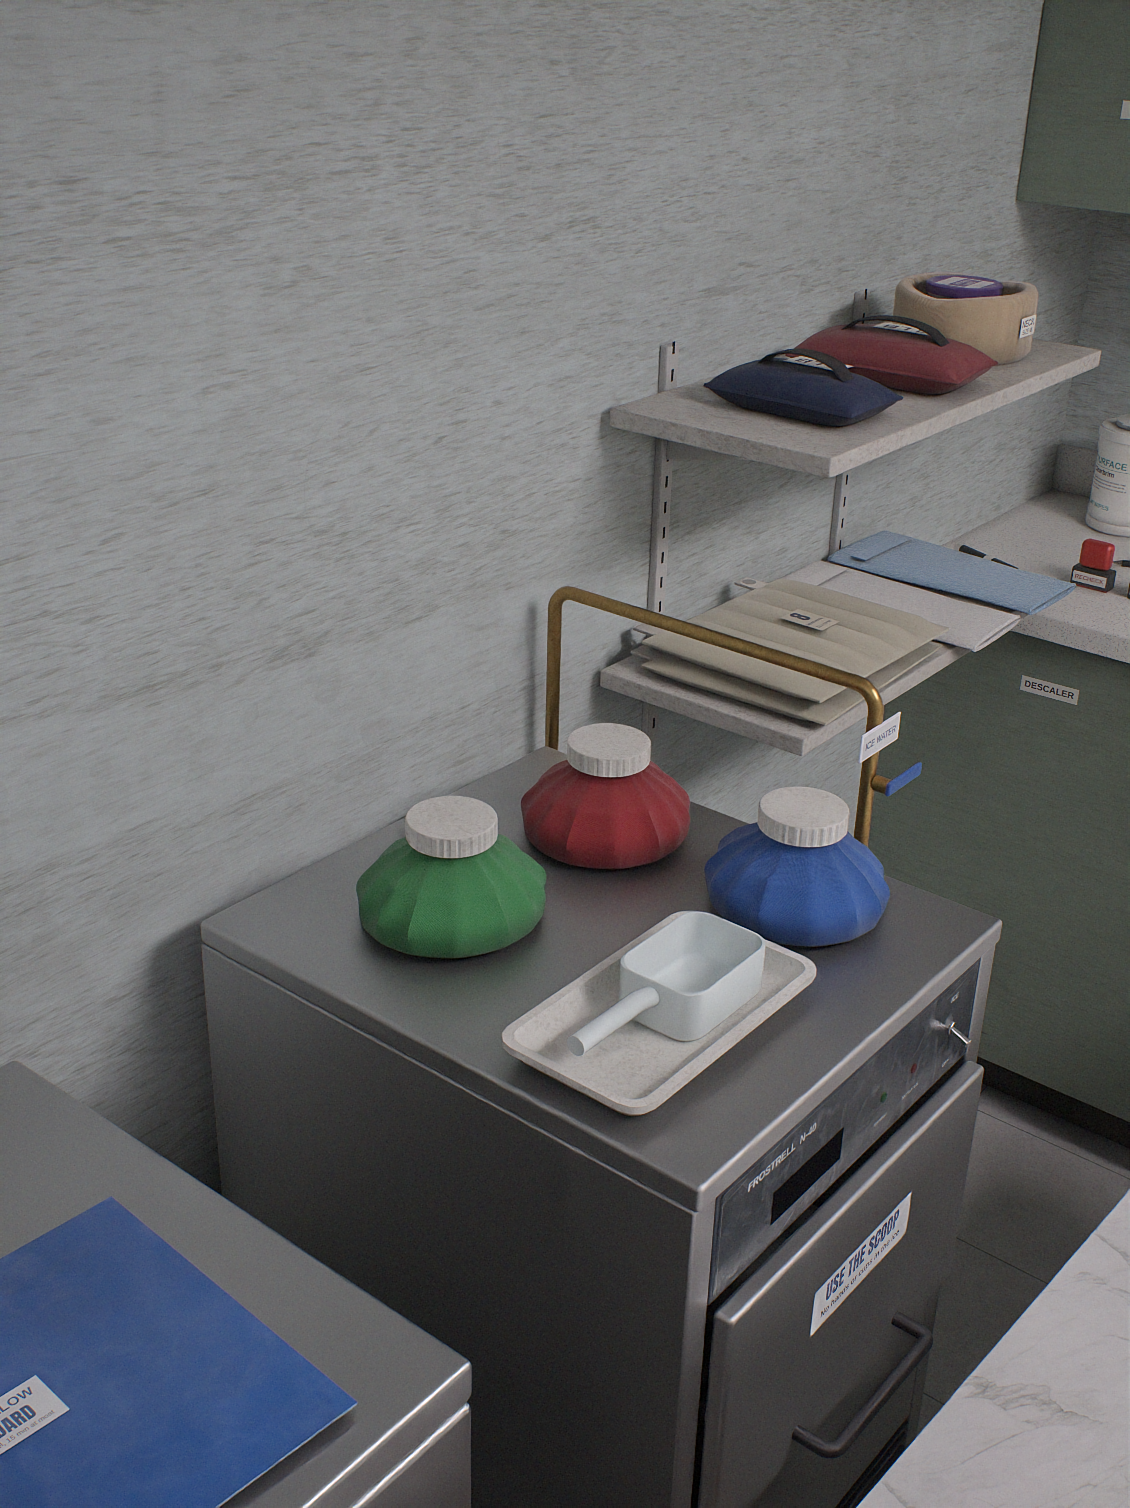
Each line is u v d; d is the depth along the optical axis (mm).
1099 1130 2806
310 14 1421
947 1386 2319
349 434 1603
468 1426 1164
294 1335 1159
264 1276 1208
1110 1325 1468
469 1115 1391
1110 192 2460
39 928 1488
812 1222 1422
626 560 2030
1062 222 2709
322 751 1708
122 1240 1219
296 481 1568
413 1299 1537
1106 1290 1505
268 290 1474
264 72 1402
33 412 1326
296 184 1463
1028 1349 1440
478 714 1892
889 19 2127
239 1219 1260
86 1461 1041
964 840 2698
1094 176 2467
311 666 1658
